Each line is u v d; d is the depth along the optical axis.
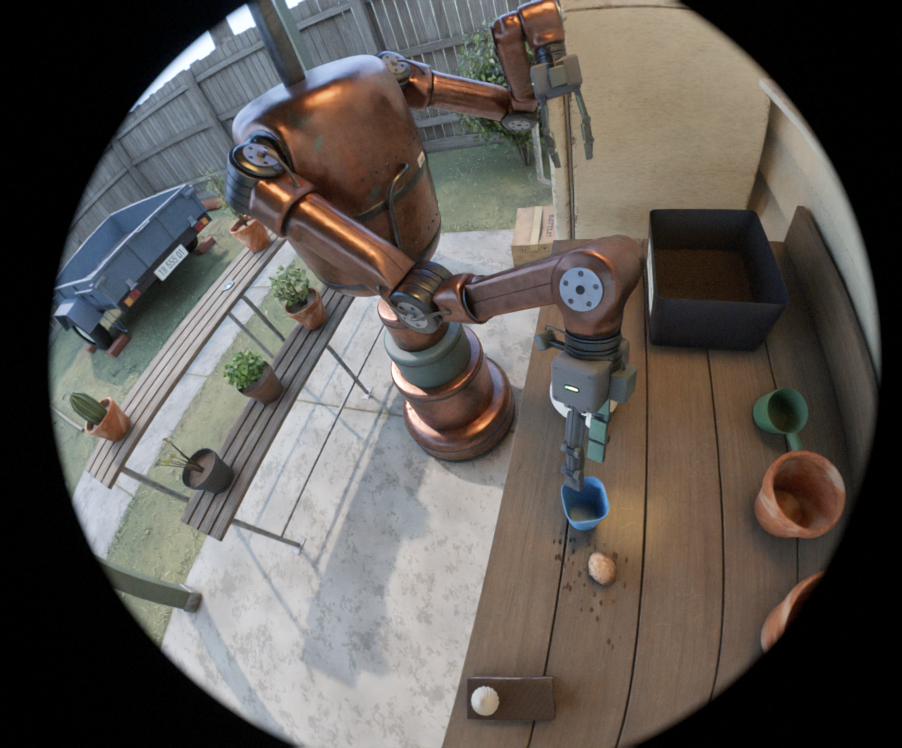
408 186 0.775
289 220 0.597
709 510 0.544
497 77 2.458
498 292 0.531
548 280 0.469
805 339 0.664
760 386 0.638
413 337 1.172
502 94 0.922
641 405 0.682
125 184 4.898
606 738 0.399
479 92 0.894
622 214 1.163
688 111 0.859
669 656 0.444
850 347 0.542
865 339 0.527
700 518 0.541
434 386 1.323
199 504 1.277
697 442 0.613
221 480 1.248
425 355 1.207
